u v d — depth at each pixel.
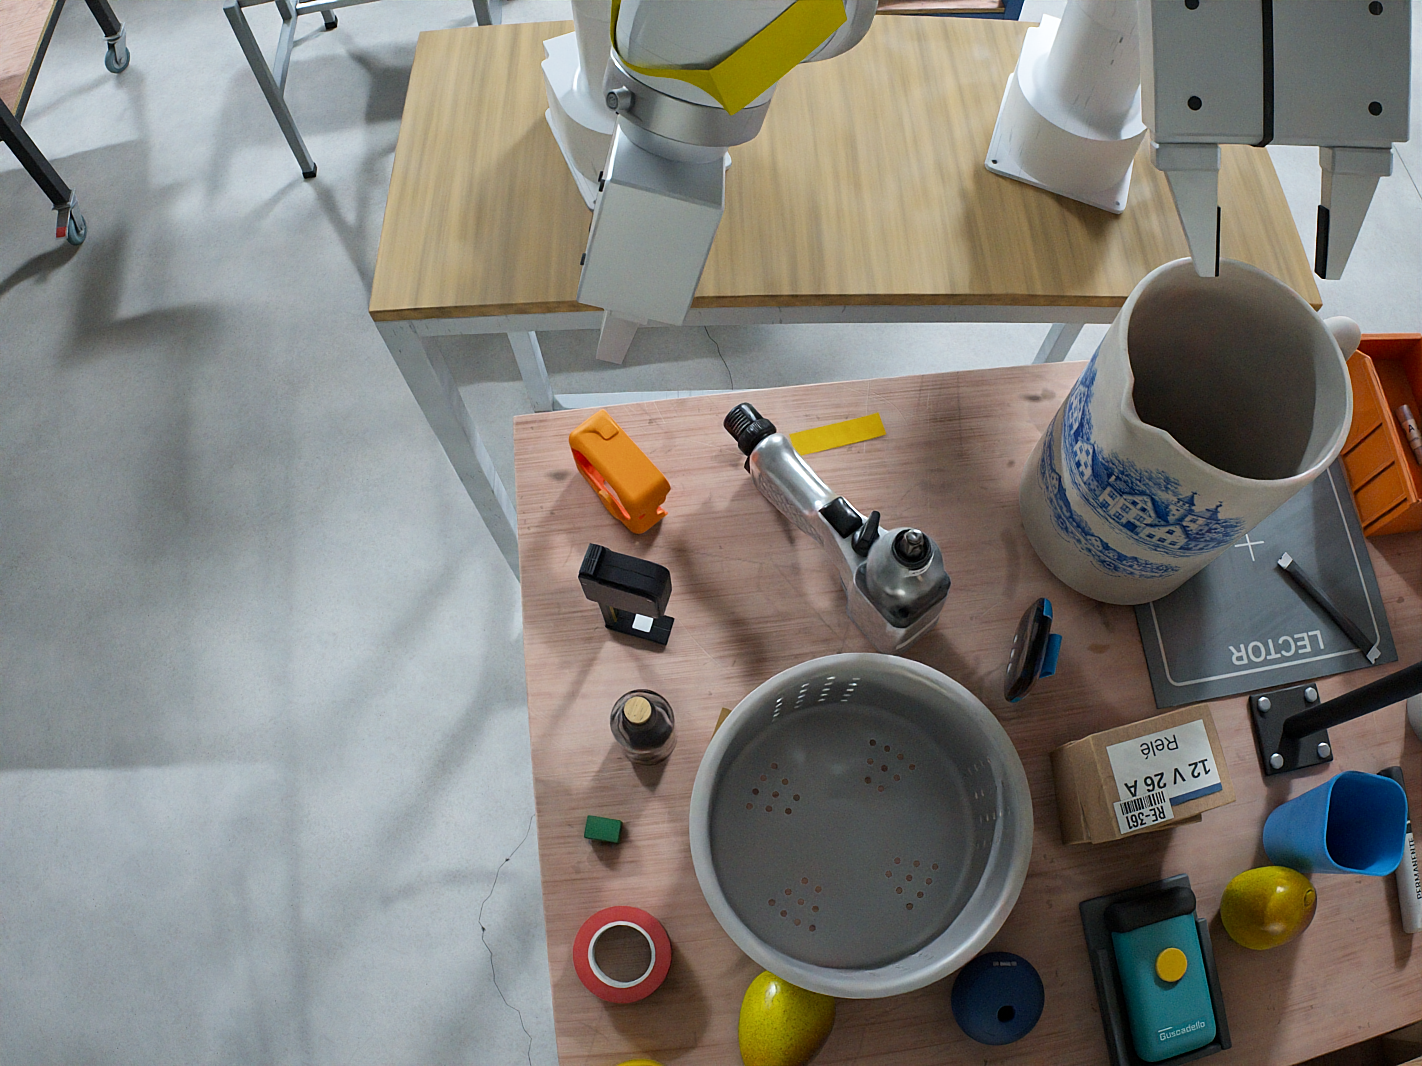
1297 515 0.728
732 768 0.665
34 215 1.986
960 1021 0.575
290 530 1.697
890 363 1.808
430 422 0.987
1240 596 0.705
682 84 0.414
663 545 0.726
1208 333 0.616
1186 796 0.567
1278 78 0.364
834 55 0.454
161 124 2.071
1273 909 0.565
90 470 1.744
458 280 0.811
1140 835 0.644
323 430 1.768
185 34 2.187
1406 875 0.610
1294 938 0.568
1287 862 0.603
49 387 1.815
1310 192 1.976
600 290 0.473
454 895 1.473
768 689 0.587
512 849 1.500
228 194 1.982
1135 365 0.667
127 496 1.724
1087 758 0.590
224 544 1.688
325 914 1.458
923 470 0.746
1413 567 0.713
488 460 1.129
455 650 1.618
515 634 1.628
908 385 0.773
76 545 1.688
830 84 0.890
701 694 0.686
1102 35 0.700
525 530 0.731
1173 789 0.569
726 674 0.691
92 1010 1.384
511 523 1.258
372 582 1.661
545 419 0.764
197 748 1.553
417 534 1.693
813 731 0.675
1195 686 0.680
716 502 0.738
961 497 0.738
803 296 0.803
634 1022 0.605
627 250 0.457
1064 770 0.637
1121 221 0.833
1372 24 0.341
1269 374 0.599
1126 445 0.542
